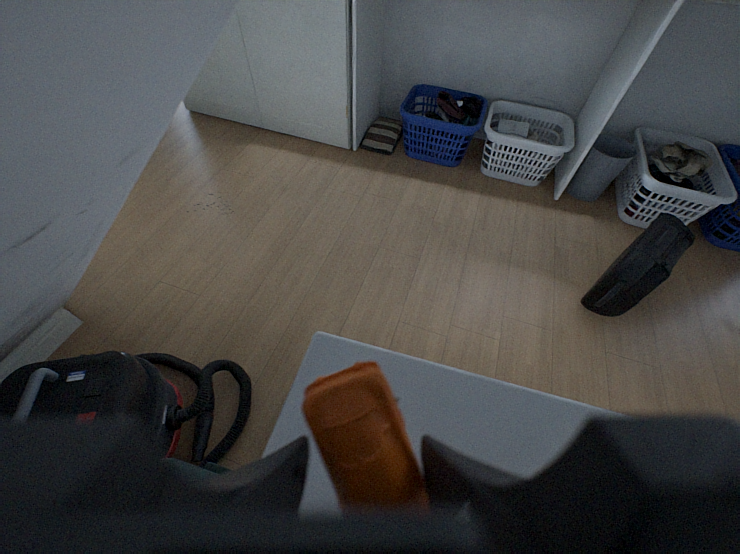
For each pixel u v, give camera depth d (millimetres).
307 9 1441
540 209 1703
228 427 1031
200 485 56
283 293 1330
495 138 1641
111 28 149
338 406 127
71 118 185
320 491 230
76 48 141
